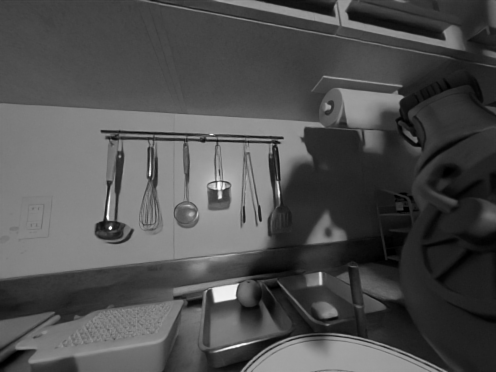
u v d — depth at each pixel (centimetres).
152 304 32.9
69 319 38.7
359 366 20.9
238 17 31.8
